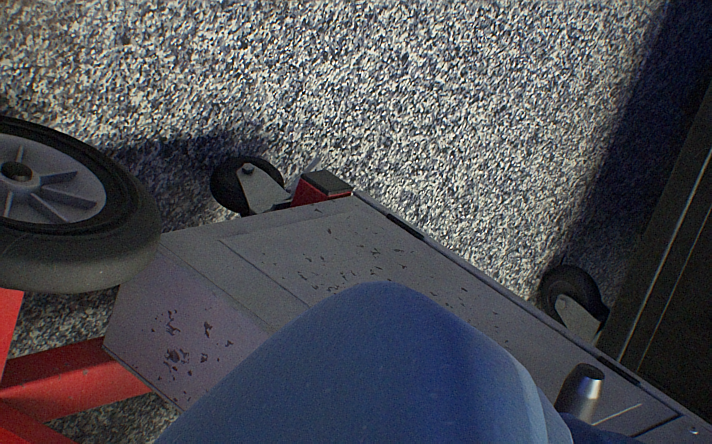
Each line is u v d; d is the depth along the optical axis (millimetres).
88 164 1501
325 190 1754
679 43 2533
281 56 1847
